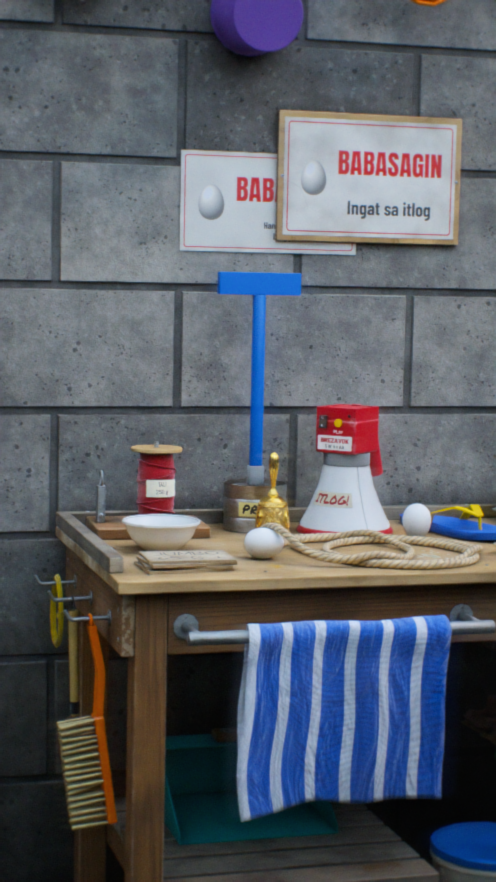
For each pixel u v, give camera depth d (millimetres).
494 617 2373
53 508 2683
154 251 2680
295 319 2758
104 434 2688
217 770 2729
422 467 2847
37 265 2632
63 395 2664
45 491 2671
